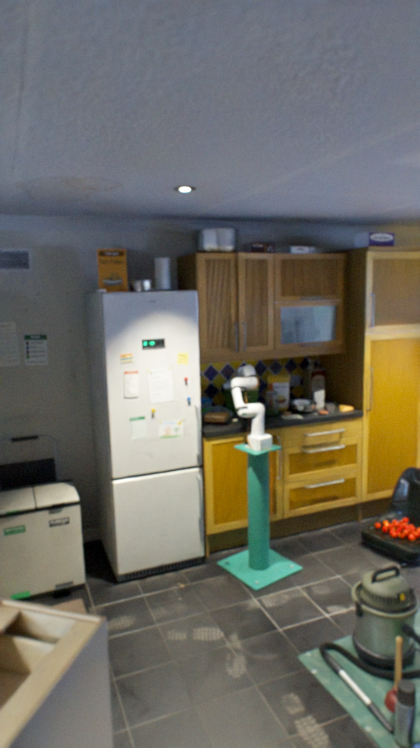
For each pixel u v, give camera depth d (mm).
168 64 1167
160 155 1941
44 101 1371
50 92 1311
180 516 3323
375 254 3708
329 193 2808
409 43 1095
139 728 2173
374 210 3474
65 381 3615
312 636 2720
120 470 3130
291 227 4071
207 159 2017
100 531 3760
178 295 3114
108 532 3409
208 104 1423
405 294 3864
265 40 1066
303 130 1679
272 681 2415
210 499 3483
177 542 3341
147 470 3195
